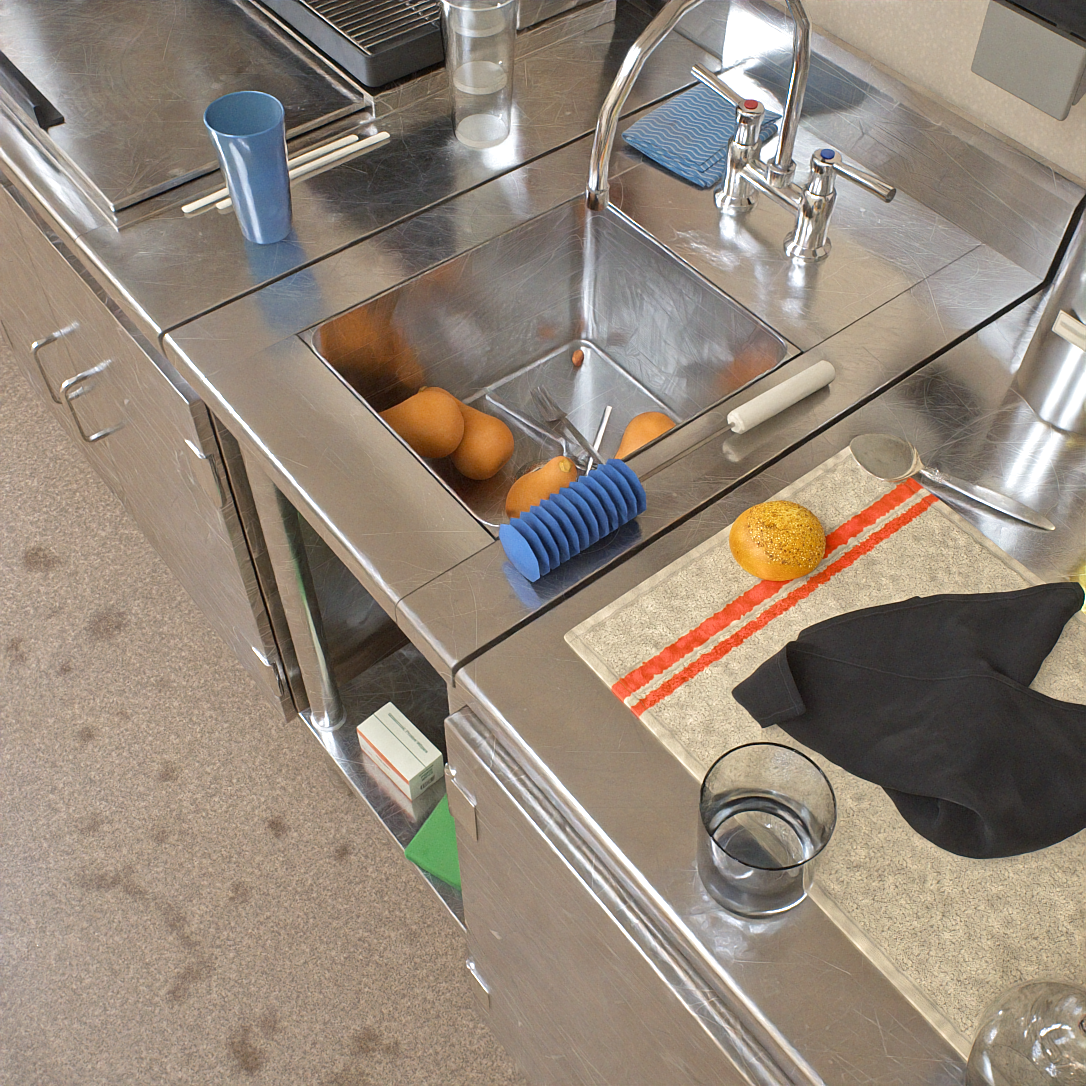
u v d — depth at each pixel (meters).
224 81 1.373
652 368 1.357
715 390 1.280
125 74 1.379
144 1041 1.637
